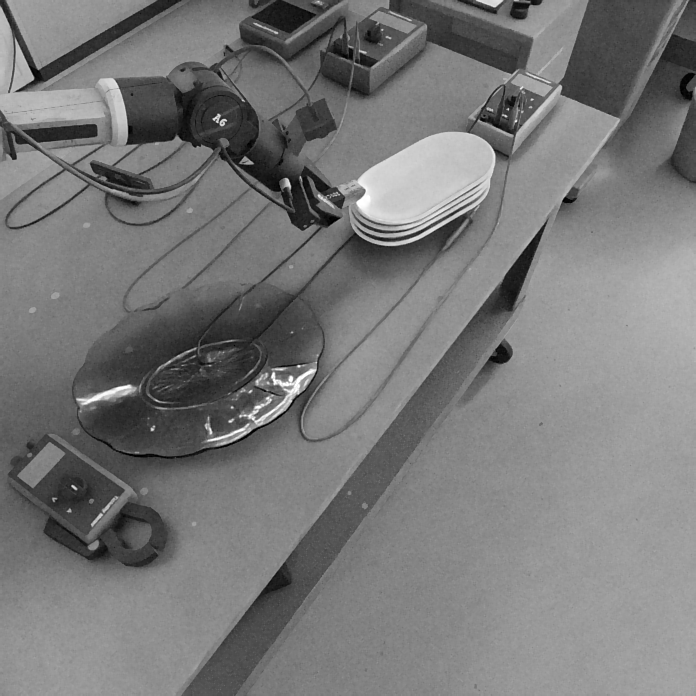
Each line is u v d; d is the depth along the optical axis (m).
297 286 0.840
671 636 1.262
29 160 2.060
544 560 1.348
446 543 1.368
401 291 0.836
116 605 0.616
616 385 1.590
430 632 1.268
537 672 1.227
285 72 1.111
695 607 1.293
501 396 1.572
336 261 0.865
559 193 0.942
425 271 0.852
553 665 1.234
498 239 0.889
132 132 0.536
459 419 1.536
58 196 0.935
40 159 2.063
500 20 1.197
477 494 1.430
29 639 0.598
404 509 1.411
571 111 1.053
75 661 0.587
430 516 1.402
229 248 0.878
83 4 2.254
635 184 2.004
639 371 1.614
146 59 2.382
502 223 0.906
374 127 1.026
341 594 1.309
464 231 0.897
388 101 1.065
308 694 1.205
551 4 1.232
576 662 1.237
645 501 1.421
